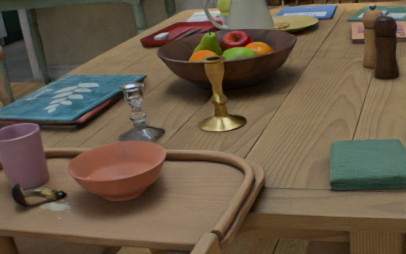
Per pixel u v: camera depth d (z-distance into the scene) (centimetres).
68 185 81.7
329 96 115.9
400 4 200.4
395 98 111.8
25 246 127.2
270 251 194.5
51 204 76.6
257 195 80.3
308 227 75.3
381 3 204.4
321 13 192.2
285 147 94.6
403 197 76.4
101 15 386.7
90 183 71.9
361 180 78.7
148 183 74.9
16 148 78.3
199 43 137.7
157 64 150.3
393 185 78.6
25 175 80.4
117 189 72.6
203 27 185.0
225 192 76.1
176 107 117.4
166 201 75.0
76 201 77.0
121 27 387.4
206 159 85.3
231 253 195.2
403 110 105.5
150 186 79.4
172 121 110.1
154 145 80.4
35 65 413.6
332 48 150.5
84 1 326.2
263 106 113.6
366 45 130.2
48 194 76.9
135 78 131.7
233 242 201.4
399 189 78.5
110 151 81.7
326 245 117.9
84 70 151.8
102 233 68.8
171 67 121.2
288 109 110.9
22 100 124.2
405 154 85.9
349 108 108.7
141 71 145.4
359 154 85.0
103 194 73.4
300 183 82.6
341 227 74.2
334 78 126.5
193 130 104.9
